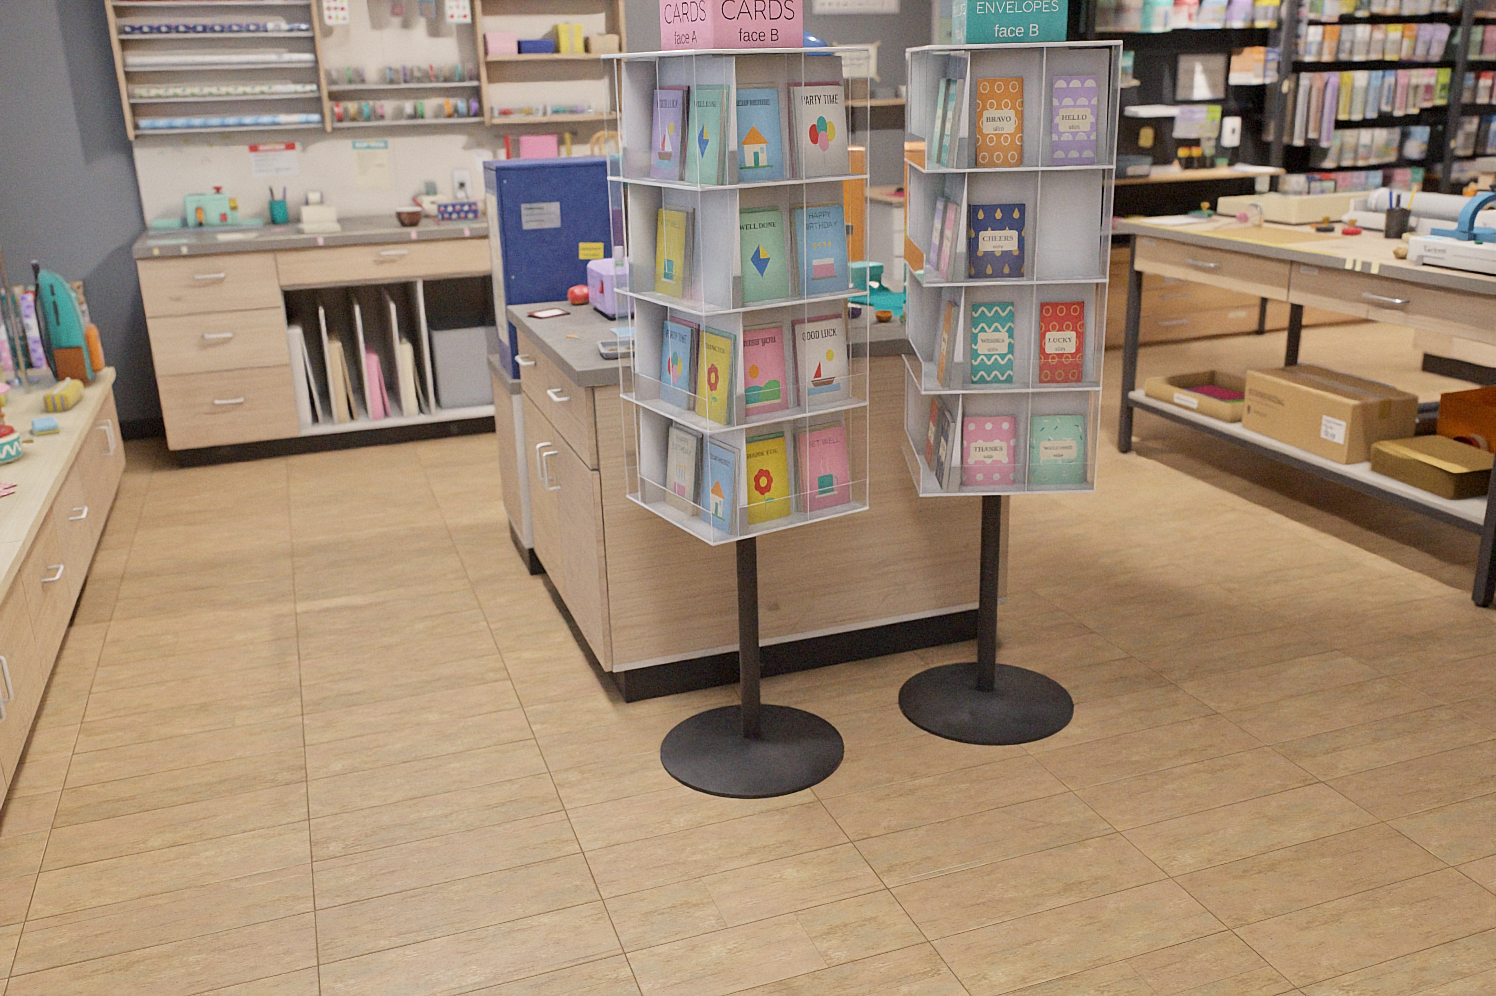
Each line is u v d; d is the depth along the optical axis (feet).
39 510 10.698
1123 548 13.521
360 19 18.051
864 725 10.027
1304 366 14.762
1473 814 8.643
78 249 17.782
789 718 10.046
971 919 7.718
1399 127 24.068
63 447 12.524
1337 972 7.189
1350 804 8.798
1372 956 7.309
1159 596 12.287
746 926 7.710
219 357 16.729
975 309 8.946
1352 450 13.321
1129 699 10.325
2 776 8.739
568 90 19.274
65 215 17.611
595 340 10.480
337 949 7.604
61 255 17.733
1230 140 23.007
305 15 17.805
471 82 18.782
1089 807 8.845
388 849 8.578
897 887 8.038
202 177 17.950
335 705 10.579
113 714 10.526
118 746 10.016
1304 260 13.135
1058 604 12.169
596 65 19.307
